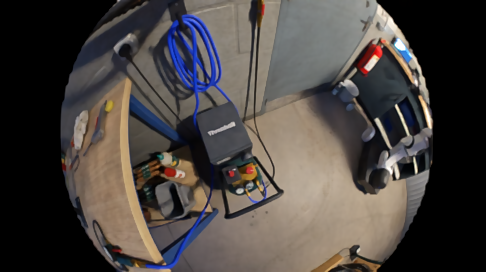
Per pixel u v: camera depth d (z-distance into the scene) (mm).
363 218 880
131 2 53
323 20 432
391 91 772
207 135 595
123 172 227
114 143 248
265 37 477
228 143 584
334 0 294
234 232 912
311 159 1117
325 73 979
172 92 546
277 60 651
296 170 1086
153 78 422
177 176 792
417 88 290
